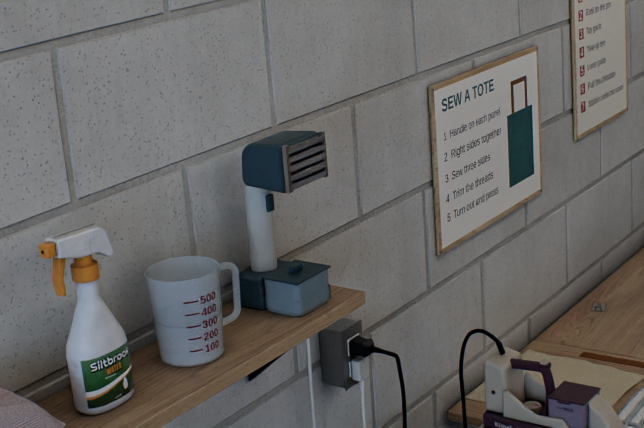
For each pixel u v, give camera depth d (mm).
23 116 1372
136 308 1564
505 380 1940
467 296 2317
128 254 1541
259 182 1598
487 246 2362
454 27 2160
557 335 2577
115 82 1487
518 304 2510
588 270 2812
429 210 2157
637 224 3048
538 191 2509
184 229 1625
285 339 1573
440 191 2167
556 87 2546
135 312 1564
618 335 2546
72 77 1427
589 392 1896
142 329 1582
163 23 1546
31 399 1429
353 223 1966
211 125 1647
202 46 1613
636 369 2375
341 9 1866
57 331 1453
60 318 1455
